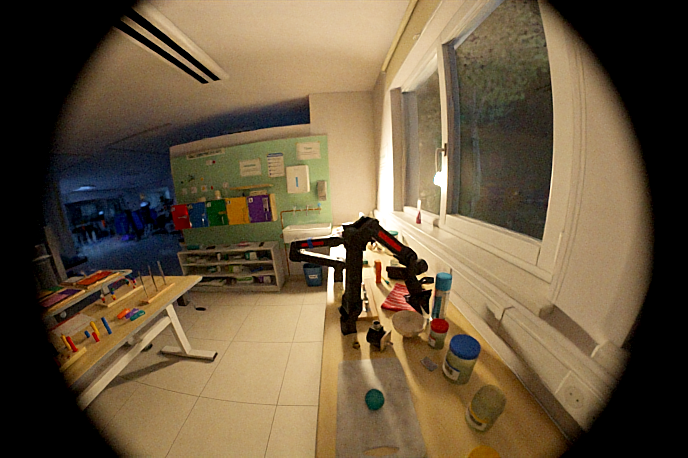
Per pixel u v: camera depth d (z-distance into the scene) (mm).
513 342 438
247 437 857
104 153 2522
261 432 897
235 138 2289
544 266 436
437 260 910
